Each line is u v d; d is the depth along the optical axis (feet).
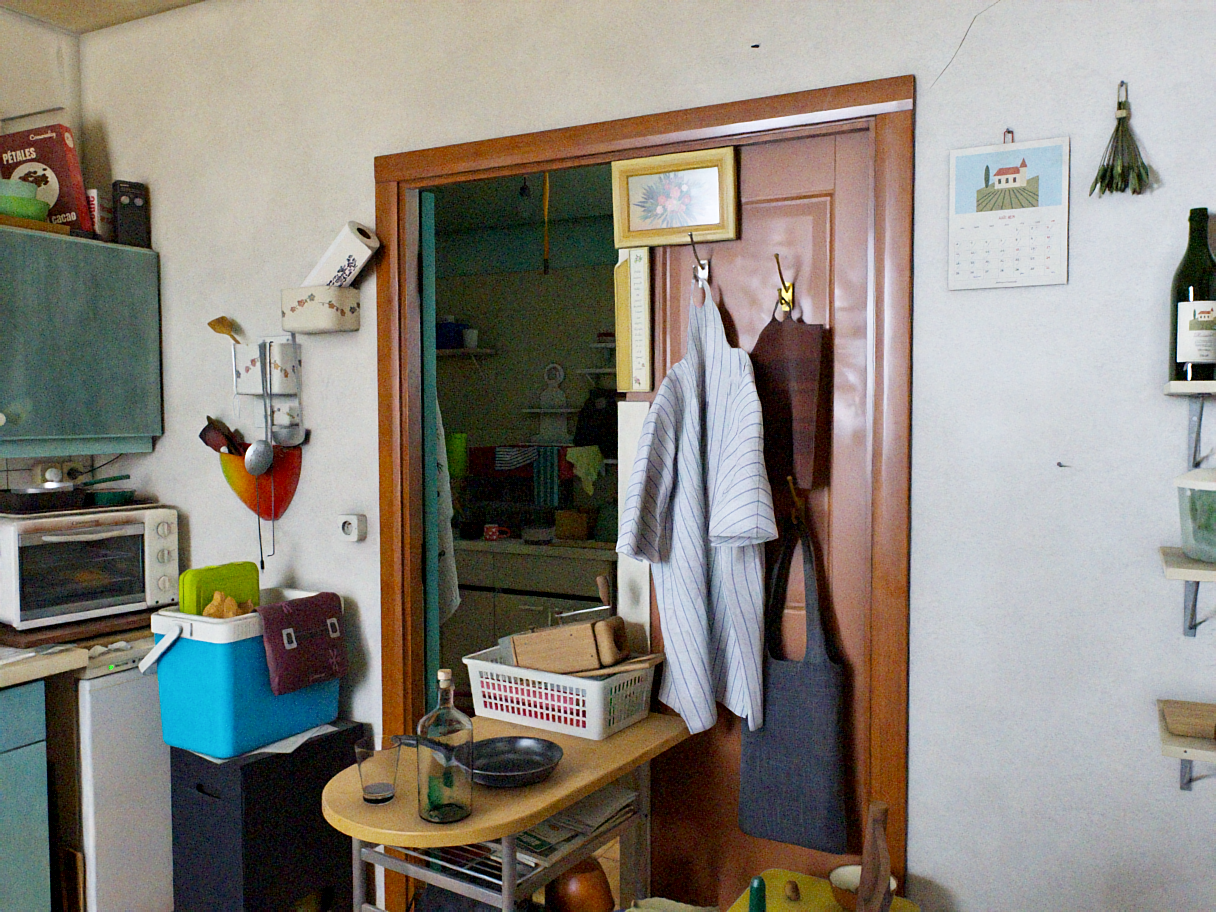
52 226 8.816
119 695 8.485
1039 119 6.104
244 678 7.737
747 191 7.076
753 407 6.614
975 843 6.456
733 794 7.345
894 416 6.530
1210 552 5.621
